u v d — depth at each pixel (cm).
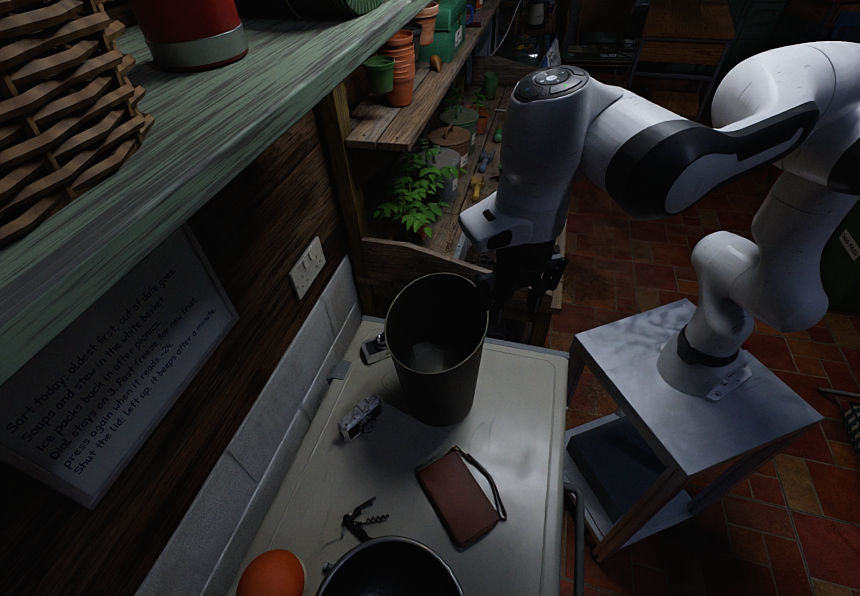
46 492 51.1
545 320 120.7
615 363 111.6
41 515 50.9
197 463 76.5
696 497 140.1
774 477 164.2
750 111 46.9
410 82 105.7
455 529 80.9
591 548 151.2
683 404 102.1
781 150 45.0
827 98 48.2
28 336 16.6
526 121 41.3
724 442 94.9
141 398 61.2
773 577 141.8
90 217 20.4
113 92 23.0
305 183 97.0
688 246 263.3
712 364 96.1
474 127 171.2
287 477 92.3
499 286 61.2
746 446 93.9
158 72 36.8
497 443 94.6
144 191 21.9
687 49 263.4
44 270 17.6
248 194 78.2
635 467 145.9
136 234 20.5
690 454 93.5
